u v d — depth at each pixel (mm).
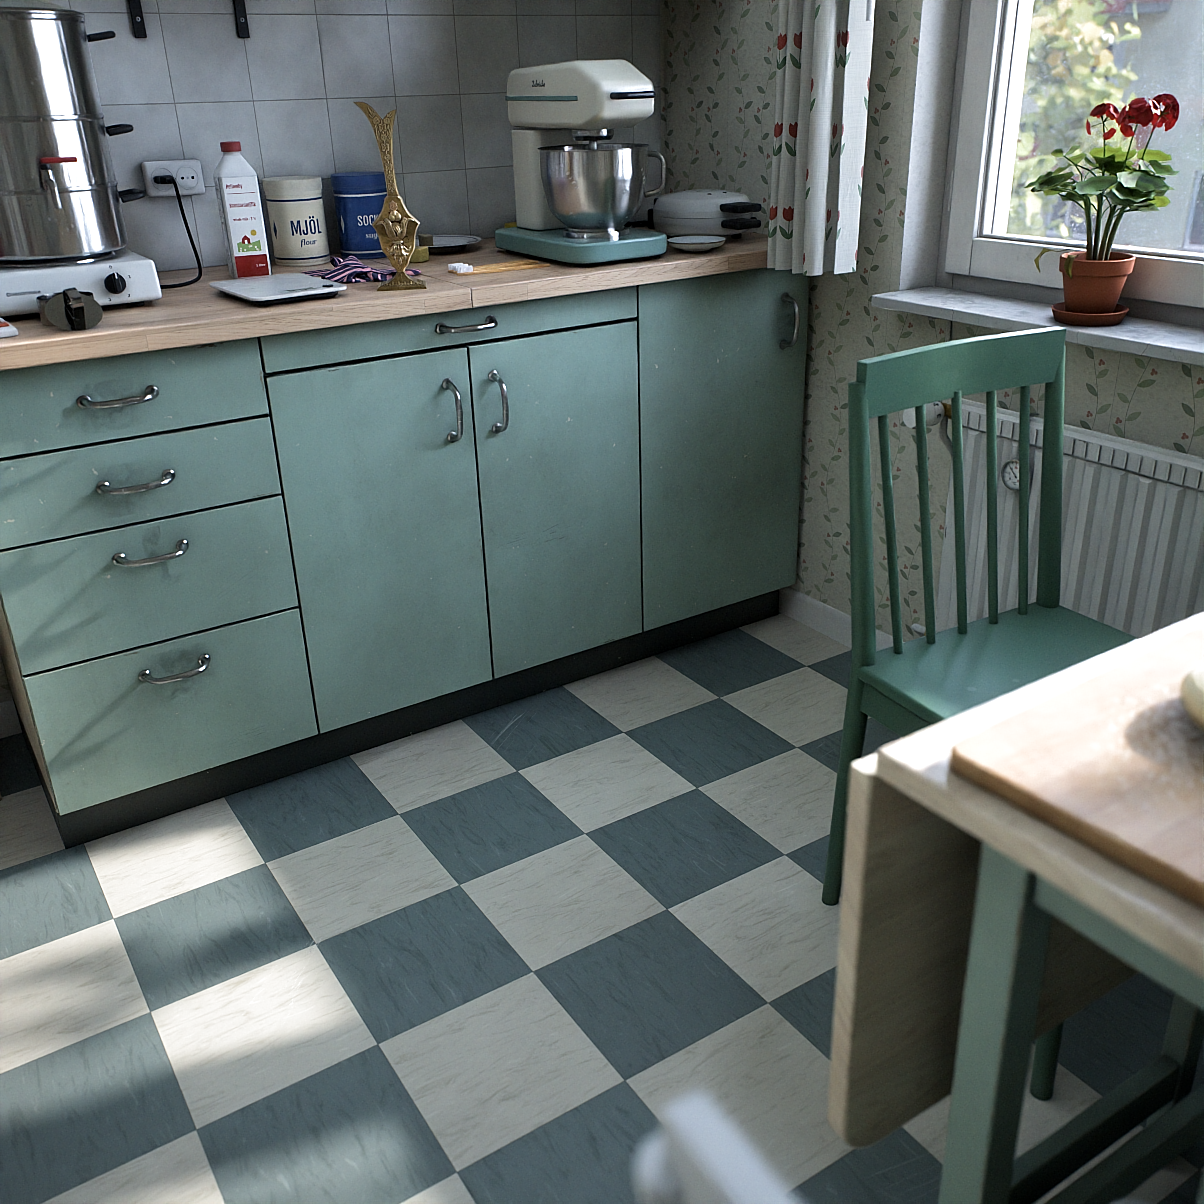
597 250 2178
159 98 2188
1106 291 1914
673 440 2429
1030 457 2050
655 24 2692
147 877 1986
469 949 1796
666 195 2497
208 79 2223
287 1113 1523
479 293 2031
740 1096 1526
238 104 2265
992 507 1707
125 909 1910
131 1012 1698
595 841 2040
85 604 1881
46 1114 1536
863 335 2423
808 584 2775
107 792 2009
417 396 2076
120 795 2024
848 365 2481
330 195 2418
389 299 1946
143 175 2208
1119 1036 1605
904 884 1005
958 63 2187
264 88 2281
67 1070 1603
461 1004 1691
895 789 951
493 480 2221
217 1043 1638
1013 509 2102
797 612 2827
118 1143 1490
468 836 2064
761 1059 1582
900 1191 1393
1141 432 1945
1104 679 969
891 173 2256
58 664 1890
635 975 1734
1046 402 1717
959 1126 1046
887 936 1018
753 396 2509
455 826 2093
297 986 1735
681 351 2363
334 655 2160
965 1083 1024
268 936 1838
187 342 1792
